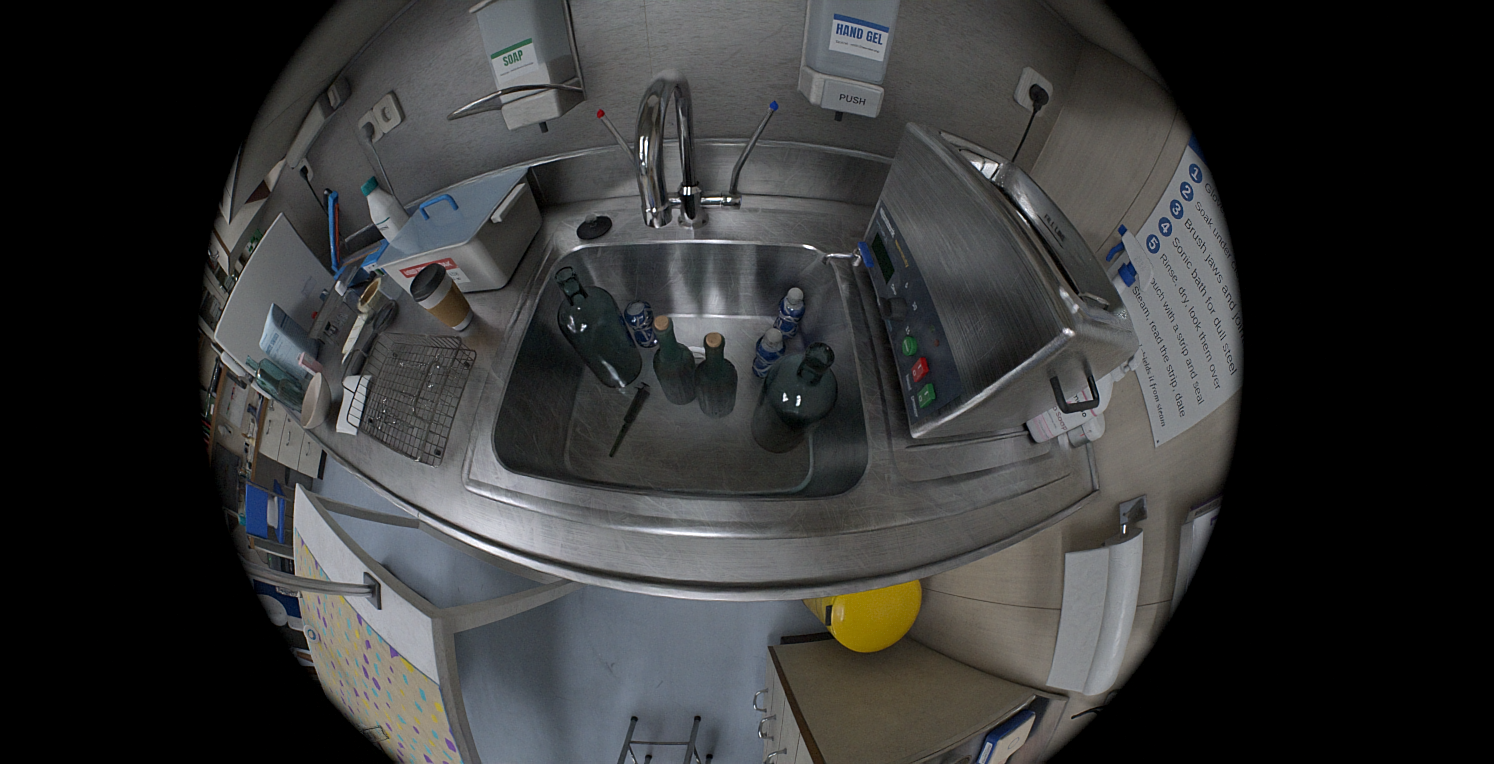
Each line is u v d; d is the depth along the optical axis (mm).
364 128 214
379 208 318
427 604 251
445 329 374
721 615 846
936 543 232
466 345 357
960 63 234
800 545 245
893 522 246
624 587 216
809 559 238
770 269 482
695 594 215
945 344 229
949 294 221
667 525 253
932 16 182
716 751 494
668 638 794
